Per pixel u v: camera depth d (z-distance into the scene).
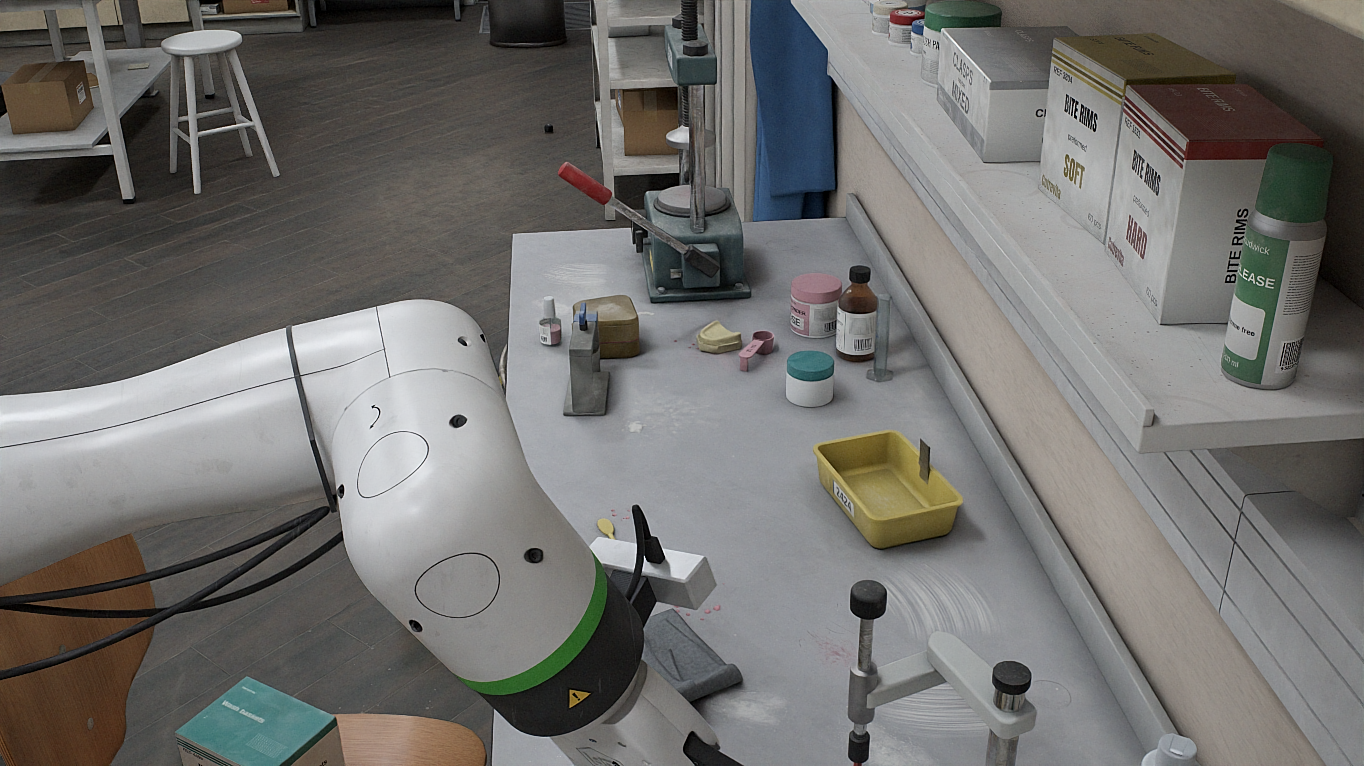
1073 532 1.519
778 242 2.477
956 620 1.491
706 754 0.822
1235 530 1.010
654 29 5.405
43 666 0.714
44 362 4.004
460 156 5.654
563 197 5.193
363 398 0.734
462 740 1.860
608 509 1.698
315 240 4.839
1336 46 0.938
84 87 5.410
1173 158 0.871
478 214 5.044
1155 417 0.796
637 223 2.139
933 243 2.038
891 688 1.025
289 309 4.314
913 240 2.156
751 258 2.412
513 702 0.746
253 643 2.822
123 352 4.056
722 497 1.719
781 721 1.351
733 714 1.362
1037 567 1.576
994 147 1.200
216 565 3.073
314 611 2.918
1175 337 0.890
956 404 1.897
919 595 1.532
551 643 0.719
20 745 1.454
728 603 1.524
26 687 1.497
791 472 1.770
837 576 1.567
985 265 1.592
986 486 1.733
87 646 0.721
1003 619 1.491
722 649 1.453
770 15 2.590
